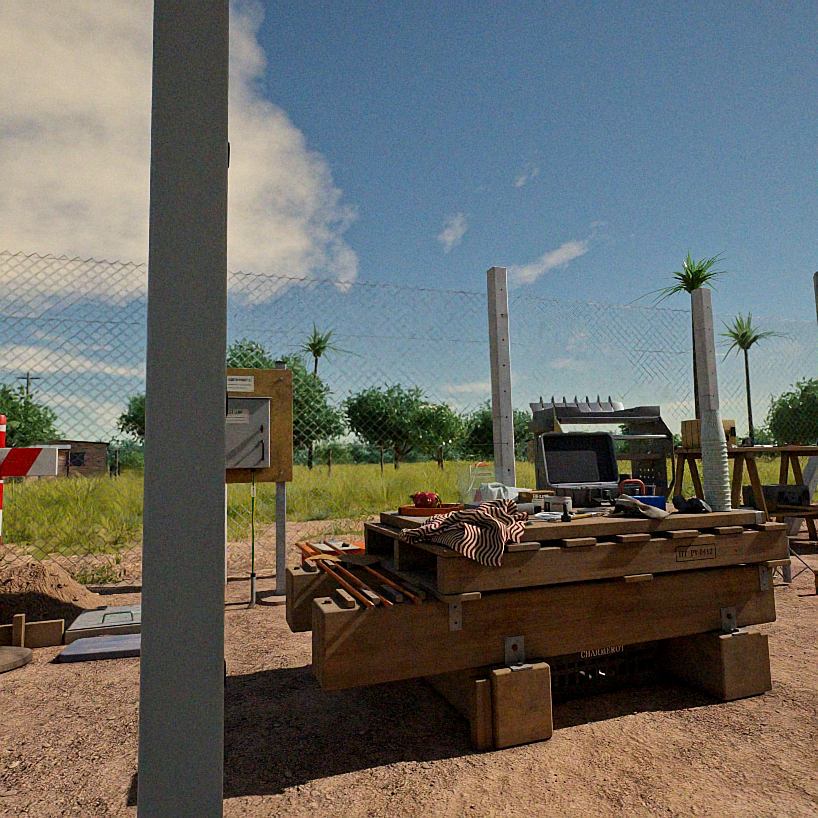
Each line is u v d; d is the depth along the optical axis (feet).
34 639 7.859
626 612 5.530
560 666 6.653
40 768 4.691
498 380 14.145
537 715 4.955
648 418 11.084
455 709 5.628
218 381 0.686
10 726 5.472
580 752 4.755
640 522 5.584
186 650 0.647
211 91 0.716
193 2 0.719
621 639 5.482
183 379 0.673
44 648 7.833
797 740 4.873
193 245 0.691
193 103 0.707
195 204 0.696
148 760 0.624
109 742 5.110
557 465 7.966
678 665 6.190
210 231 0.699
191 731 0.641
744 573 6.063
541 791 4.211
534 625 5.191
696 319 16.759
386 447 137.229
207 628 0.656
